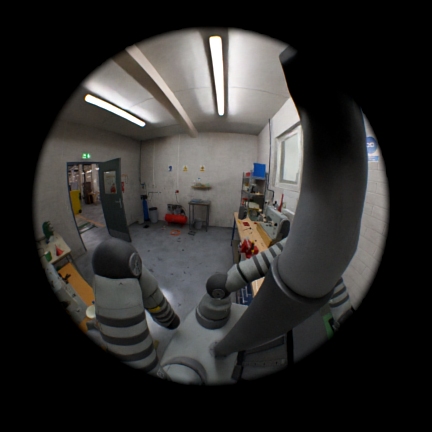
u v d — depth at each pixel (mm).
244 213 1850
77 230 1238
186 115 1791
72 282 309
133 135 2440
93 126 1184
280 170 1825
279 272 50
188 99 1283
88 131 1126
